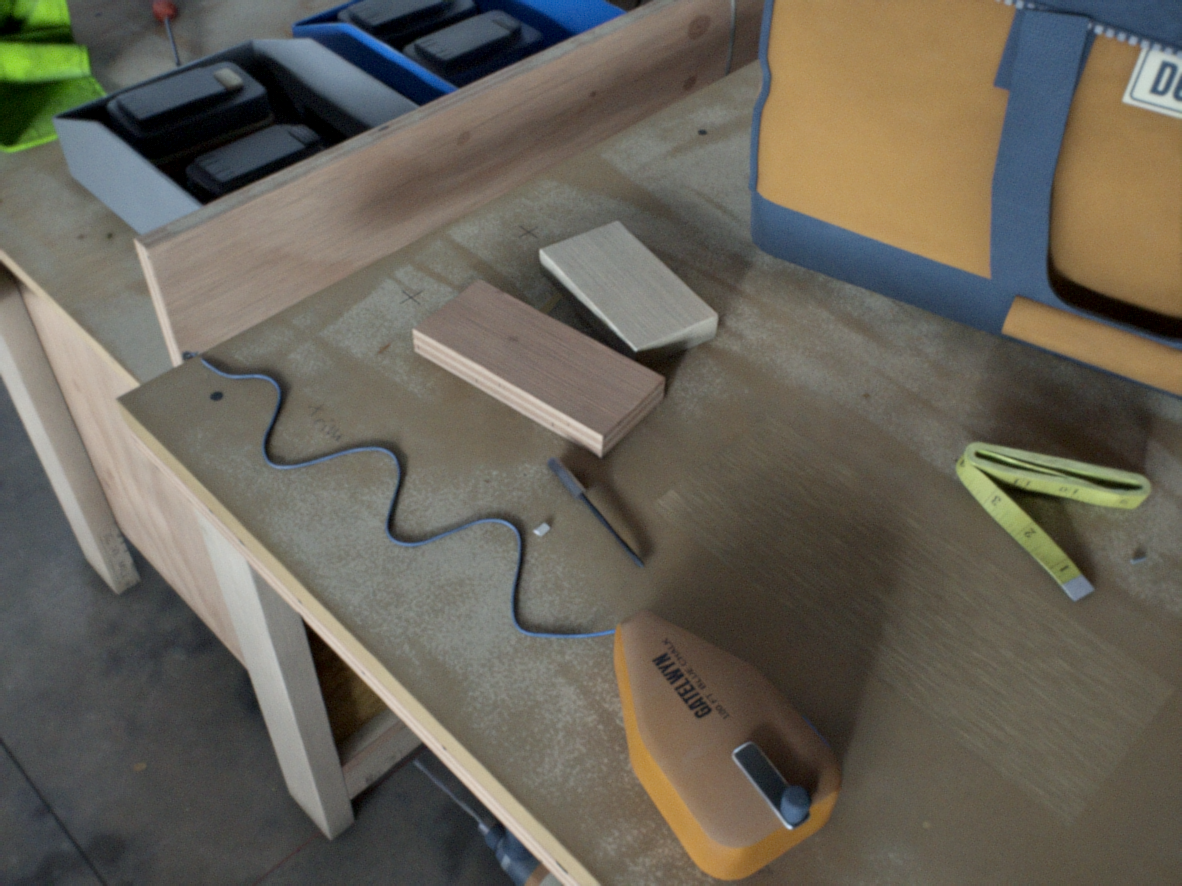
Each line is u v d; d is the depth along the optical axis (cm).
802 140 69.9
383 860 146.3
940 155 65.4
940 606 58.8
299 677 122.3
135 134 101.1
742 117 89.4
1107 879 49.4
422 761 155.6
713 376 69.7
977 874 49.4
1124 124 59.4
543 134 100.3
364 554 59.9
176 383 68.0
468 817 150.5
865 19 63.3
